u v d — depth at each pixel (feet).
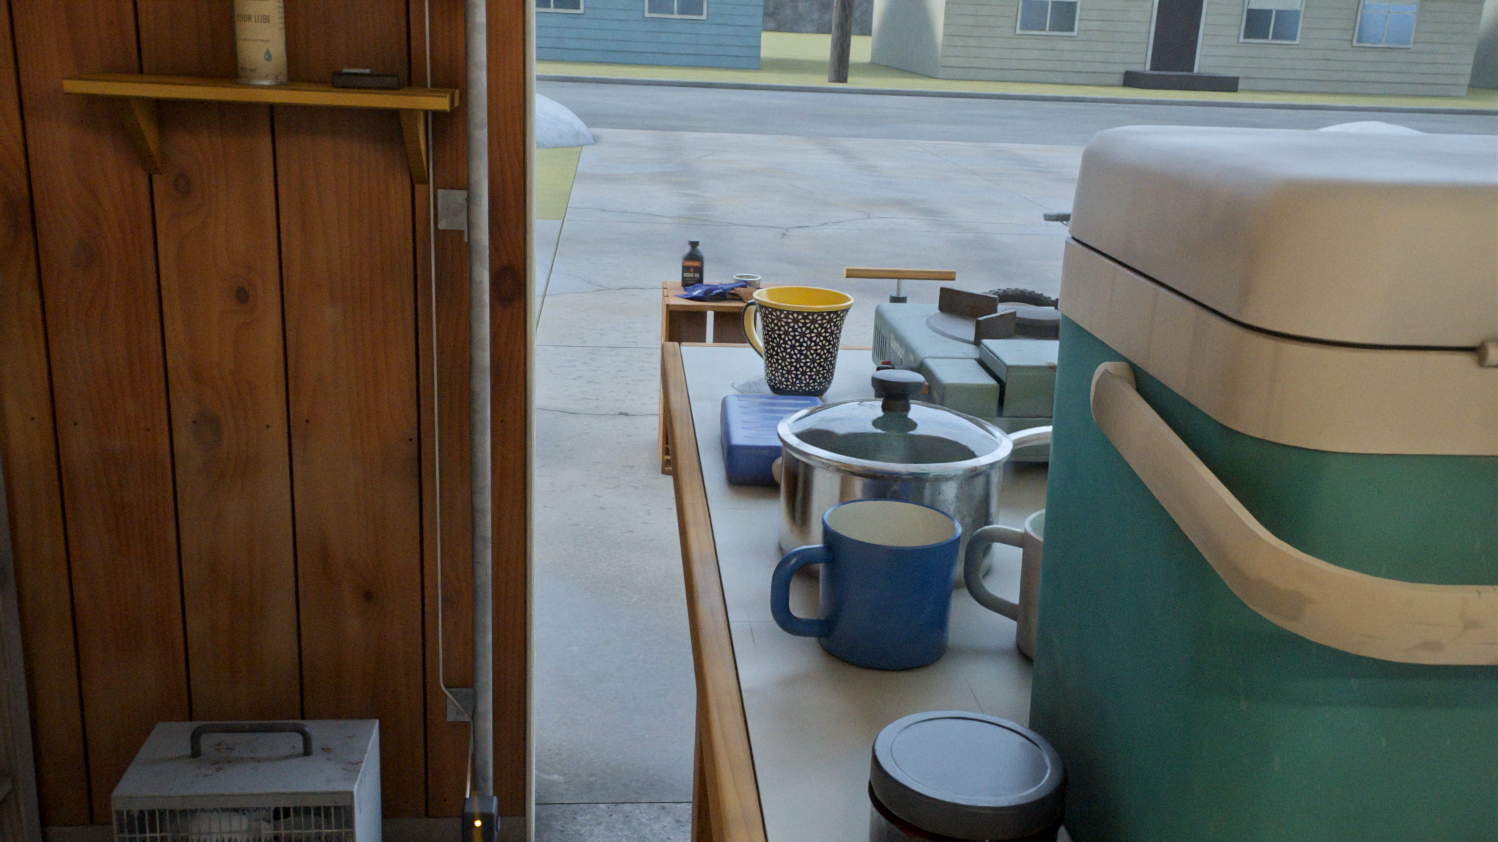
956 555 2.652
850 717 2.470
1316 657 1.576
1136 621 1.855
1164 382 1.744
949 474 2.923
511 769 6.622
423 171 5.738
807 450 3.001
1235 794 1.654
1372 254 1.445
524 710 6.544
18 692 5.888
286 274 5.867
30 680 6.275
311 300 5.907
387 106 5.317
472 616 6.383
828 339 4.349
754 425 3.781
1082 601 2.070
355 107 5.315
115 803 5.301
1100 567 1.992
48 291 5.803
